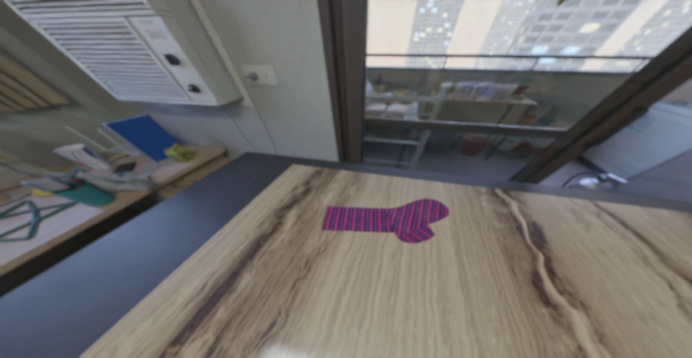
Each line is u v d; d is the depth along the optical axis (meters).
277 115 0.751
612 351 0.241
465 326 0.263
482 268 0.331
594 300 0.290
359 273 0.323
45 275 0.322
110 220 1.023
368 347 0.244
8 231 0.525
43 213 0.592
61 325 0.265
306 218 0.426
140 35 0.481
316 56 0.541
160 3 0.432
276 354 0.238
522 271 0.327
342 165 0.619
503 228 0.404
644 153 1.572
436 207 0.453
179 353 0.239
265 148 0.945
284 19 0.482
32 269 0.819
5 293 0.769
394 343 0.247
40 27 0.509
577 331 0.258
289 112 0.728
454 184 0.531
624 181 1.091
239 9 0.482
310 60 0.553
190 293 0.297
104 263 0.340
